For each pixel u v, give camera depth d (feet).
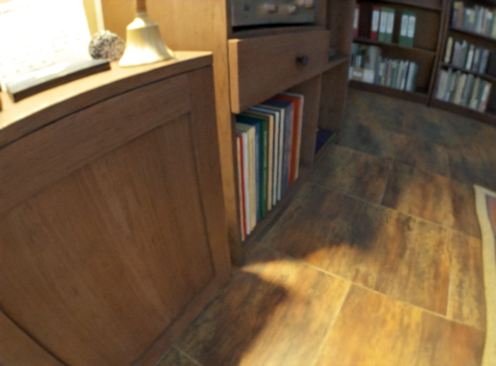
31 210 0.750
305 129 3.314
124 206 1.123
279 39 1.761
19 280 0.743
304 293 2.287
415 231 2.851
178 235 1.516
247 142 2.101
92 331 1.103
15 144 0.634
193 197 1.538
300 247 2.737
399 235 2.815
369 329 1.957
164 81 1.077
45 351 0.848
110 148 0.956
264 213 2.769
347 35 3.595
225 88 1.586
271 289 2.332
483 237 2.635
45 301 0.854
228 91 1.586
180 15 1.468
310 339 1.929
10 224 0.688
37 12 1.132
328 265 2.533
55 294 0.893
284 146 2.698
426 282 2.274
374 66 7.779
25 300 0.771
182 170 1.390
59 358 0.939
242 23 1.573
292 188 3.195
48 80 0.853
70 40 1.365
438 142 4.820
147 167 1.178
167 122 1.199
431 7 5.349
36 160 0.711
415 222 2.974
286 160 2.855
